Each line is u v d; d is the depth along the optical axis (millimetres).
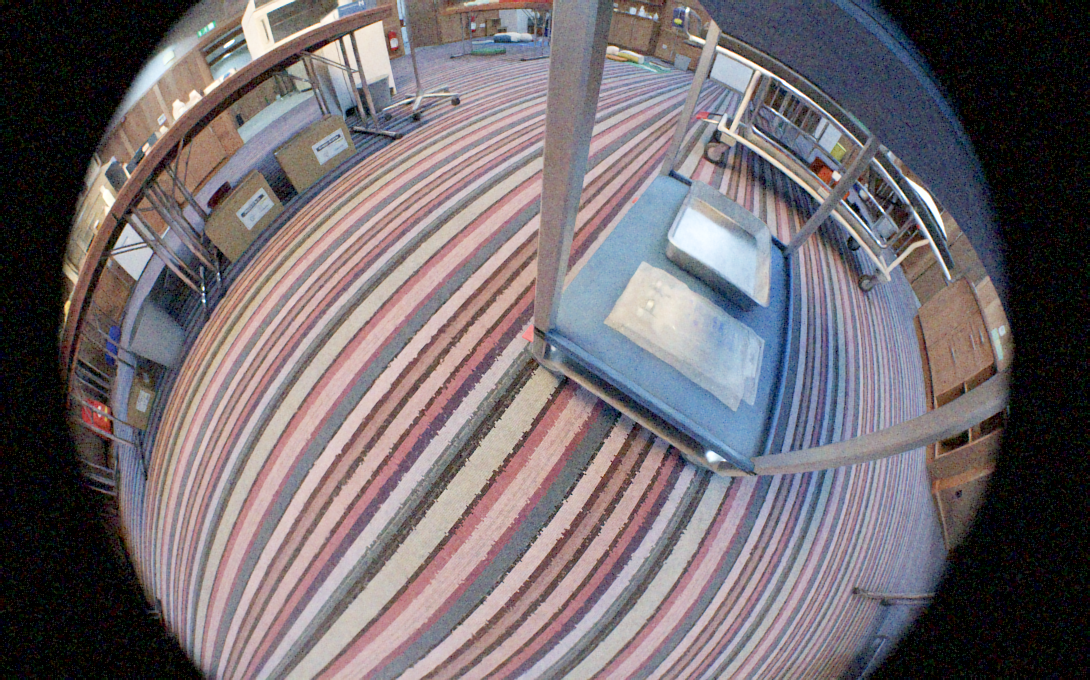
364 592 362
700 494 494
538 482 512
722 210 560
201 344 575
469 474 512
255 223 776
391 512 462
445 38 3313
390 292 686
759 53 462
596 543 457
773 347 413
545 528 471
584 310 427
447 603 380
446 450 531
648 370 389
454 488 498
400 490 485
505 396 586
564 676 292
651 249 491
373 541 426
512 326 655
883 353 677
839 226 1127
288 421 517
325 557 384
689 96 405
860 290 849
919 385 585
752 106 2544
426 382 590
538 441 548
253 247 787
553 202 194
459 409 569
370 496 471
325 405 547
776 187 1139
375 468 499
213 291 686
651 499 495
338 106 1264
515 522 474
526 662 314
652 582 409
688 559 428
